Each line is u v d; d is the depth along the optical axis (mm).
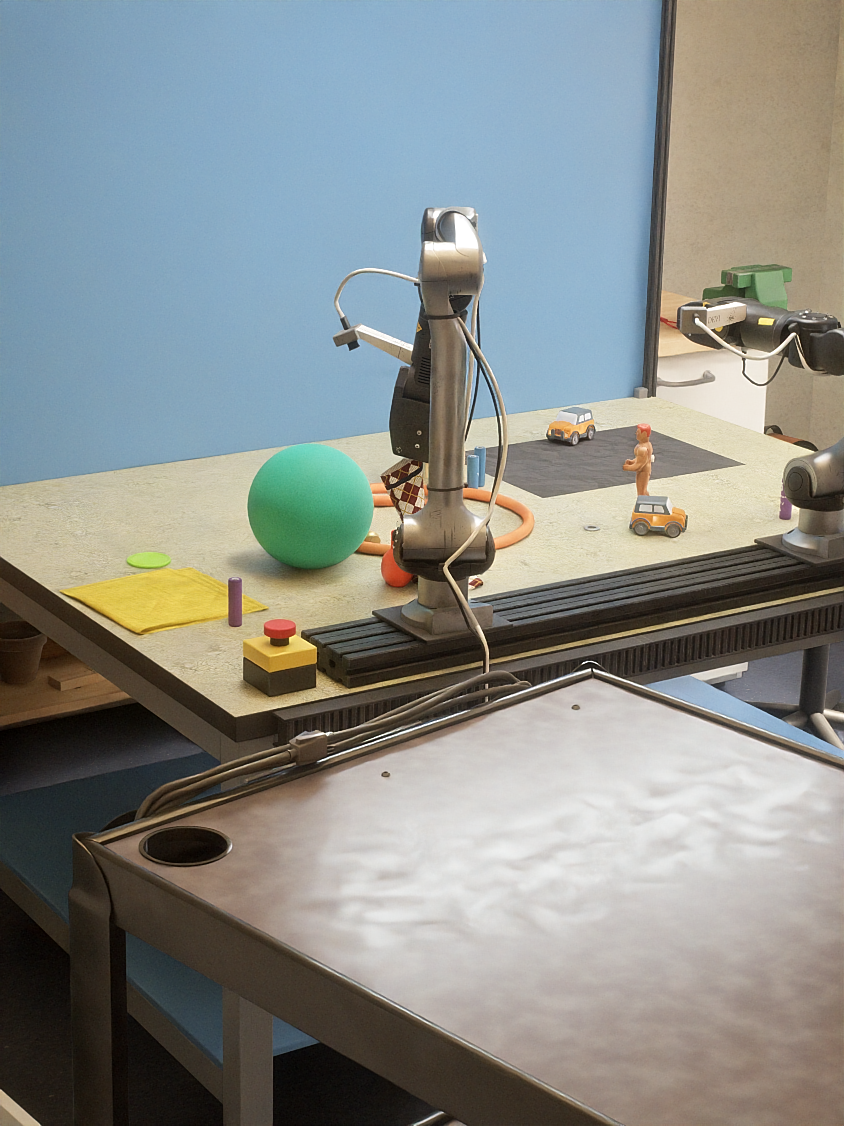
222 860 1685
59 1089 3379
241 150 3774
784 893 1656
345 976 1513
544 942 1575
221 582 3266
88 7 3566
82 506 3611
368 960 1545
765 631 3196
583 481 3803
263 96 3770
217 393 3873
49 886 3478
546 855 1707
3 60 3515
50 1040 3512
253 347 3887
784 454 3993
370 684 2906
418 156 3961
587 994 1508
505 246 4109
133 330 3757
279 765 1853
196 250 3779
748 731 1940
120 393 3775
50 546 3414
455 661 2968
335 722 2839
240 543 3448
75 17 3558
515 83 4027
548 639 3043
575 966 1544
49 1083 3395
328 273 3927
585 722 1957
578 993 1509
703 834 1748
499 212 4082
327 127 3849
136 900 1656
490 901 1632
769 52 5344
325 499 3237
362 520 3278
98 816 3721
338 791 1808
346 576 3311
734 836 1746
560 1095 1379
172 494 3683
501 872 1677
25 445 3708
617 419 4198
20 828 3671
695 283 5406
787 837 1747
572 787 1826
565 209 4158
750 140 5383
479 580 3274
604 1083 1403
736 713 4206
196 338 3823
